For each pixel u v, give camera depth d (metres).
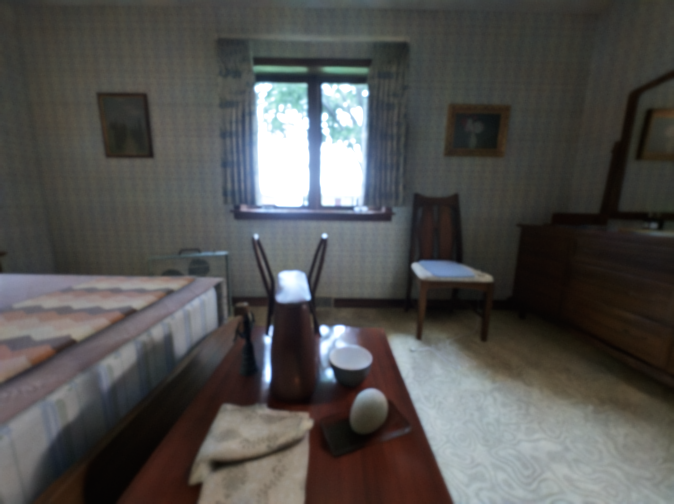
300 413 0.487
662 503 0.803
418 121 2.127
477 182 2.208
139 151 2.161
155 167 2.190
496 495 0.825
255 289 2.368
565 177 2.200
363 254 2.313
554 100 2.099
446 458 0.947
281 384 0.501
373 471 0.383
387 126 2.031
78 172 2.197
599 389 1.324
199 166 2.188
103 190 2.222
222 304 1.045
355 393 0.545
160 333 0.628
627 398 1.262
